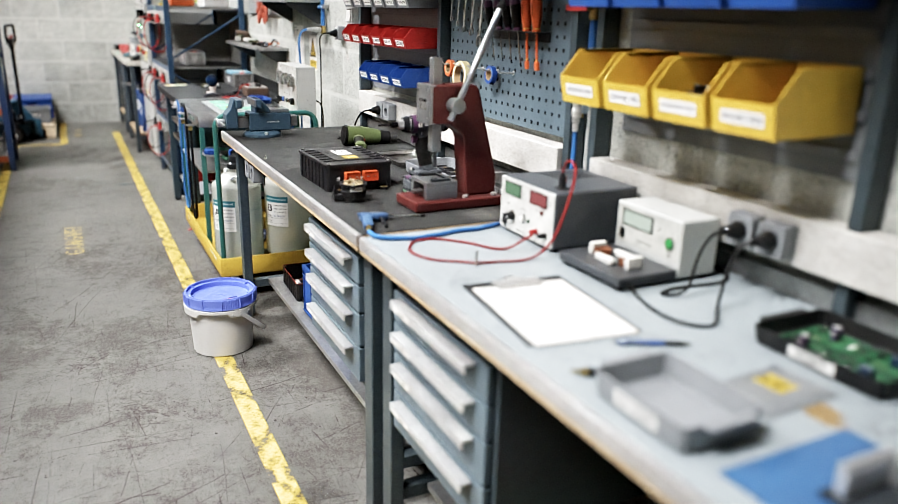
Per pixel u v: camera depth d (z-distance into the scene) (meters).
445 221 2.099
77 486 2.392
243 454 2.587
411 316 1.733
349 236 1.993
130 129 8.568
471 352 1.536
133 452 2.581
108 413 2.822
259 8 5.249
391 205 2.255
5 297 3.894
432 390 1.737
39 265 4.379
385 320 1.972
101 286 4.081
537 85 2.372
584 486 1.657
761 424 1.089
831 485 0.945
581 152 2.229
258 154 2.978
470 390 1.561
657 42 1.896
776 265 1.660
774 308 1.530
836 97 1.390
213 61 6.432
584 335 1.364
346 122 4.114
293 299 3.453
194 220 4.538
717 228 1.669
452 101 2.116
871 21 1.392
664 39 1.873
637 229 1.754
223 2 5.876
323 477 2.472
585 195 1.833
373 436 2.183
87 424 2.744
